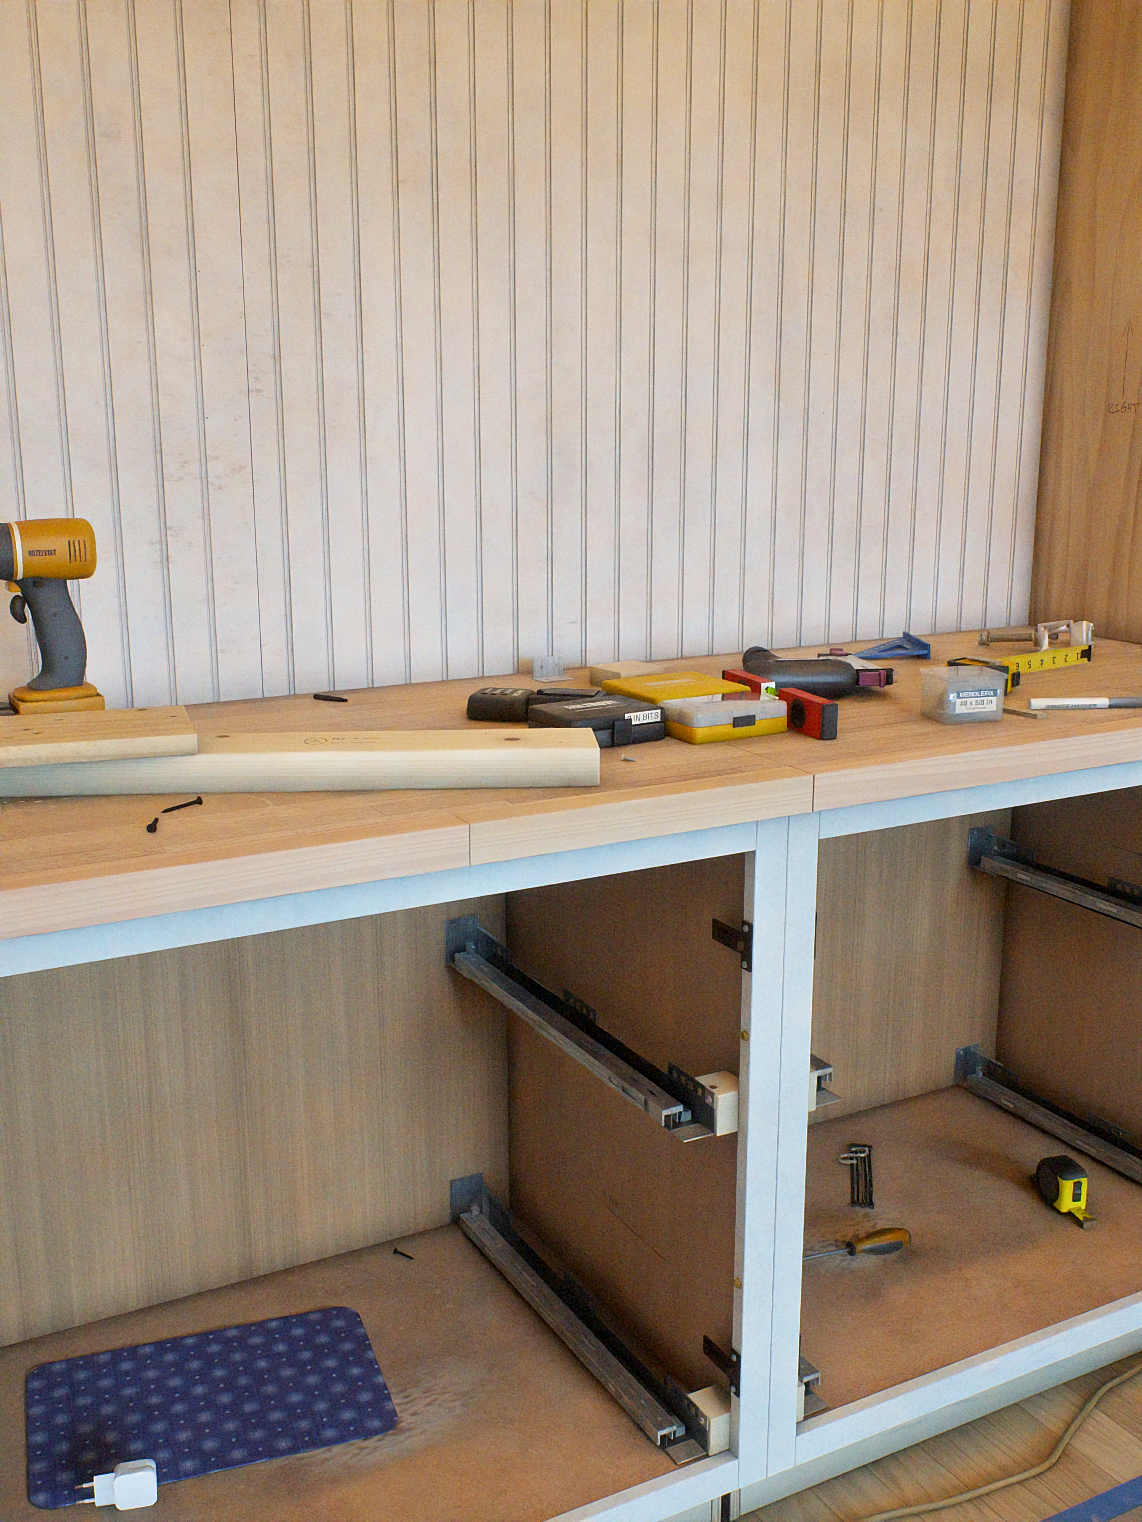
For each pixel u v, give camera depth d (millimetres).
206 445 1769
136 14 1640
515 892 2048
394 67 1786
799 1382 1723
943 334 2246
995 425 2331
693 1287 1749
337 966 1976
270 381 1789
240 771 1413
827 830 1544
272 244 1760
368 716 1754
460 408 1909
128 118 1658
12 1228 1841
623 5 1904
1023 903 2504
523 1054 2084
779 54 2022
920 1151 2343
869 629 2293
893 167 2144
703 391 2071
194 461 1766
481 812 1353
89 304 1677
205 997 1898
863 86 2094
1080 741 1656
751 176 2041
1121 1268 2031
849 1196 2212
